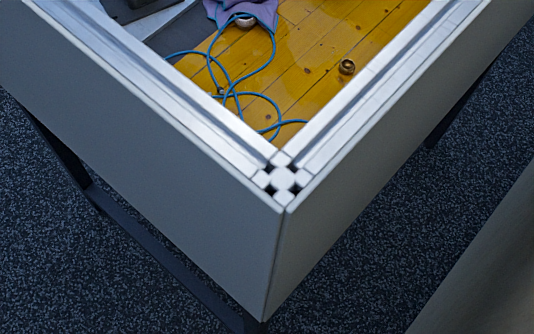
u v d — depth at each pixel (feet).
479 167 6.782
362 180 2.231
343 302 5.914
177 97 1.574
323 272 6.063
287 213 1.402
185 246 2.953
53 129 3.373
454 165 6.780
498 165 6.807
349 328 5.786
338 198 1.983
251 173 1.435
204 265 2.958
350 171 1.768
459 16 1.730
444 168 6.754
